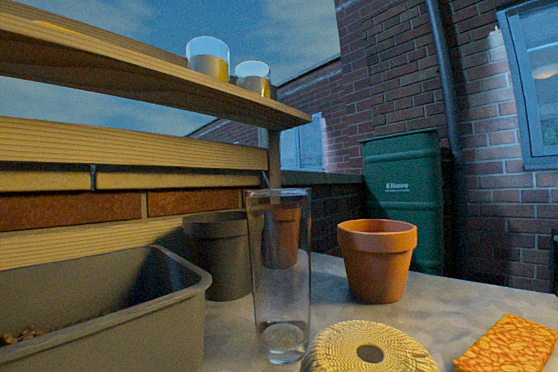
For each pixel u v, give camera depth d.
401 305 0.240
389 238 0.233
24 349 0.077
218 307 0.262
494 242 0.908
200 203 0.455
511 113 0.851
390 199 0.960
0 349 0.073
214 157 0.429
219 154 0.438
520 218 0.838
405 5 1.167
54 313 0.187
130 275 0.251
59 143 0.248
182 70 0.265
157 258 0.262
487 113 0.923
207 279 0.167
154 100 0.323
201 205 0.457
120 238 0.294
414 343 0.096
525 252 0.816
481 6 0.893
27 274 0.176
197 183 0.430
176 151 0.372
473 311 0.206
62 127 0.250
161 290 0.248
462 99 0.999
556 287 0.724
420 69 1.142
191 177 0.421
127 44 0.311
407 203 0.902
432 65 1.093
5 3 0.196
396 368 0.081
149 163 0.337
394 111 1.270
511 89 0.844
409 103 1.199
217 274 0.271
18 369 0.077
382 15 1.277
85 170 0.291
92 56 0.196
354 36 1.432
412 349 0.091
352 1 1.423
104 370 0.106
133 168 0.343
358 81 1.430
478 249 0.957
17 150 0.215
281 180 0.621
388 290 0.244
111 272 0.236
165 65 0.248
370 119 1.379
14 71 0.194
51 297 0.188
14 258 0.204
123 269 0.246
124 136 0.309
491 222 0.919
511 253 0.855
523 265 0.819
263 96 0.375
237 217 0.387
